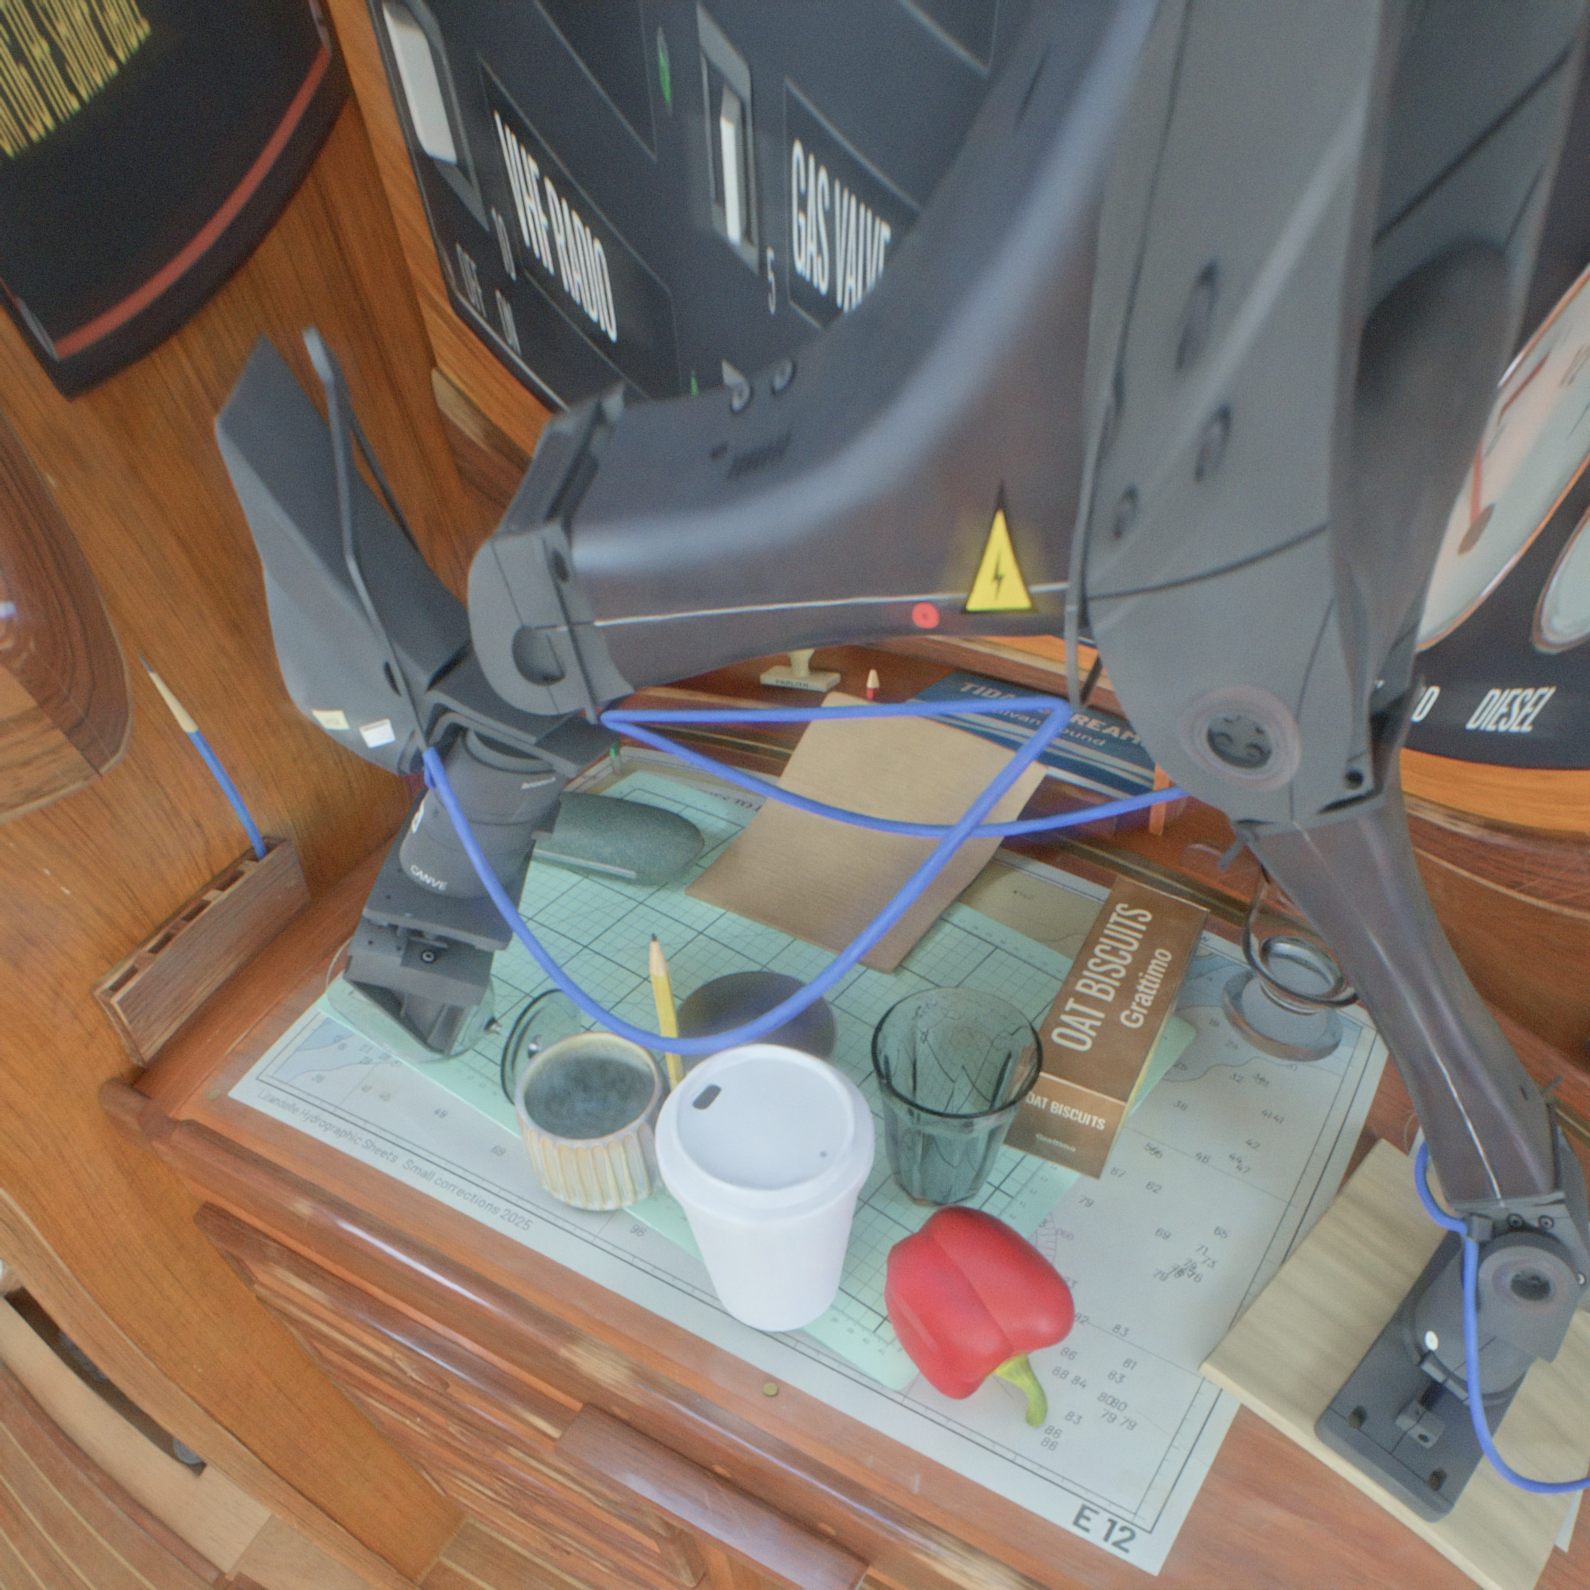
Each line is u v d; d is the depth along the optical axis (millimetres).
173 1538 1037
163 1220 725
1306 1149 583
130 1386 760
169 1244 743
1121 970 546
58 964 513
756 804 694
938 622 261
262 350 337
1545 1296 407
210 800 538
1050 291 220
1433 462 241
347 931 656
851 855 655
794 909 638
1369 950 318
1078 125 216
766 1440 491
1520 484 407
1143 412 215
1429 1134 381
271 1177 547
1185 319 208
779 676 760
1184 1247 558
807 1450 517
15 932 494
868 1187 567
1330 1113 593
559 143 510
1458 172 246
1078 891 659
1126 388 215
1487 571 415
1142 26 211
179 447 508
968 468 234
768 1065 450
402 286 573
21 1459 1431
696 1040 373
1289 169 203
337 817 632
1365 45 199
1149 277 210
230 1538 1049
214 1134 561
